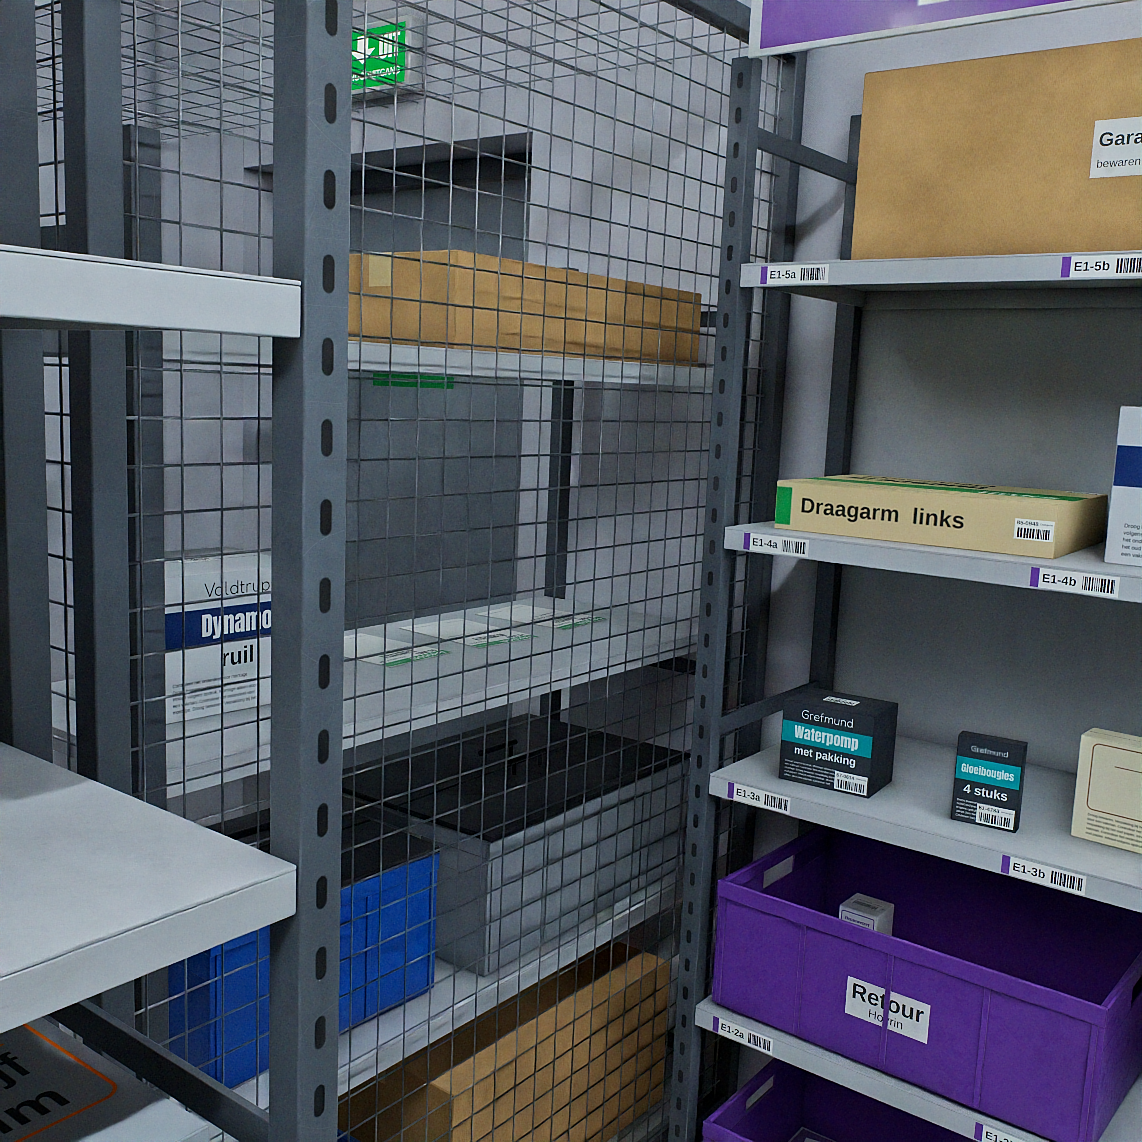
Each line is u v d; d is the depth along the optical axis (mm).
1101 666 1961
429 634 2116
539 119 2568
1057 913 2004
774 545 1810
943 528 1709
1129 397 1897
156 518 1288
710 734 1911
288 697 764
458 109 2705
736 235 1799
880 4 1627
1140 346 1880
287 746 770
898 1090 1769
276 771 779
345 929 1687
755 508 2287
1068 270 1517
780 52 1724
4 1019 625
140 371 1214
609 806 2117
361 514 3319
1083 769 1687
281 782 777
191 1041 1558
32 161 946
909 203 1659
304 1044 796
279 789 779
